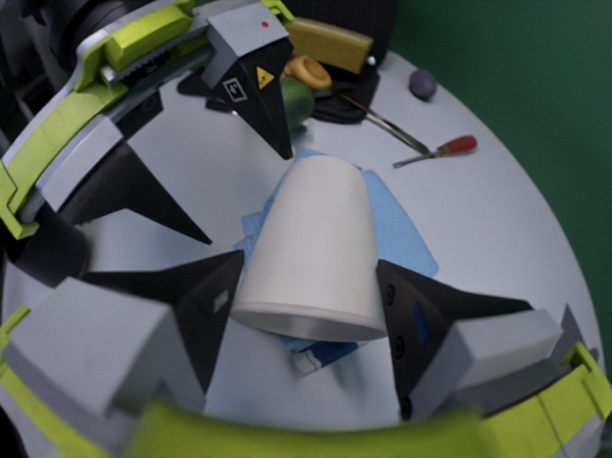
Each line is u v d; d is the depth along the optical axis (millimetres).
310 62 339
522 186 310
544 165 284
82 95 59
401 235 216
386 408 162
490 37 264
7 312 150
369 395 169
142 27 51
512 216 272
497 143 367
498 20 218
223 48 87
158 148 299
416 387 51
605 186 148
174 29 62
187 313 51
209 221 243
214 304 70
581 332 170
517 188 305
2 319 141
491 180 305
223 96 119
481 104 382
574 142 196
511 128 333
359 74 420
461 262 232
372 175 261
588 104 131
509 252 241
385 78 438
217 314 72
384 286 92
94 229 231
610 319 135
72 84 53
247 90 104
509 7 171
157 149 298
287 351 183
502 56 266
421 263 202
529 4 124
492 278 223
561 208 266
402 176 288
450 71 417
